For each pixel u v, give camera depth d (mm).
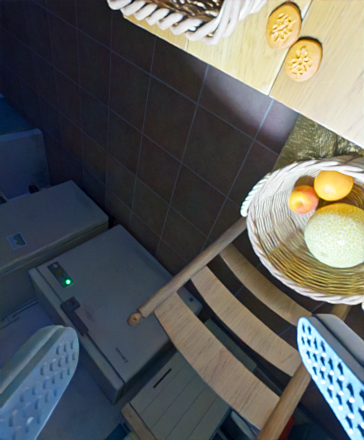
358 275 584
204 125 1350
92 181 2466
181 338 607
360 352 66
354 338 71
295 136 645
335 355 66
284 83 326
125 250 2178
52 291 1804
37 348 74
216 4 318
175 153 1577
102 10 1477
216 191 1489
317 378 77
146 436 1419
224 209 1507
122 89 1647
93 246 2129
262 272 1518
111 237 2233
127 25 1404
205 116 1322
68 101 2143
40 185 3181
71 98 2092
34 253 1933
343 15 264
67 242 2142
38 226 2085
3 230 1985
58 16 1762
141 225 2206
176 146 1547
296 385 556
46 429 1774
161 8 301
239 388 563
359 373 59
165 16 304
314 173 642
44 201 2270
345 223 534
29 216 2128
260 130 1162
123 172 2045
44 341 77
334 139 589
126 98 1658
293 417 1764
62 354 81
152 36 1327
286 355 612
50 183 3262
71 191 2427
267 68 332
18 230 2016
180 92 1362
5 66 2670
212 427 1525
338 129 309
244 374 582
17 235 1985
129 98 1639
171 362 1708
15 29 2215
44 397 70
